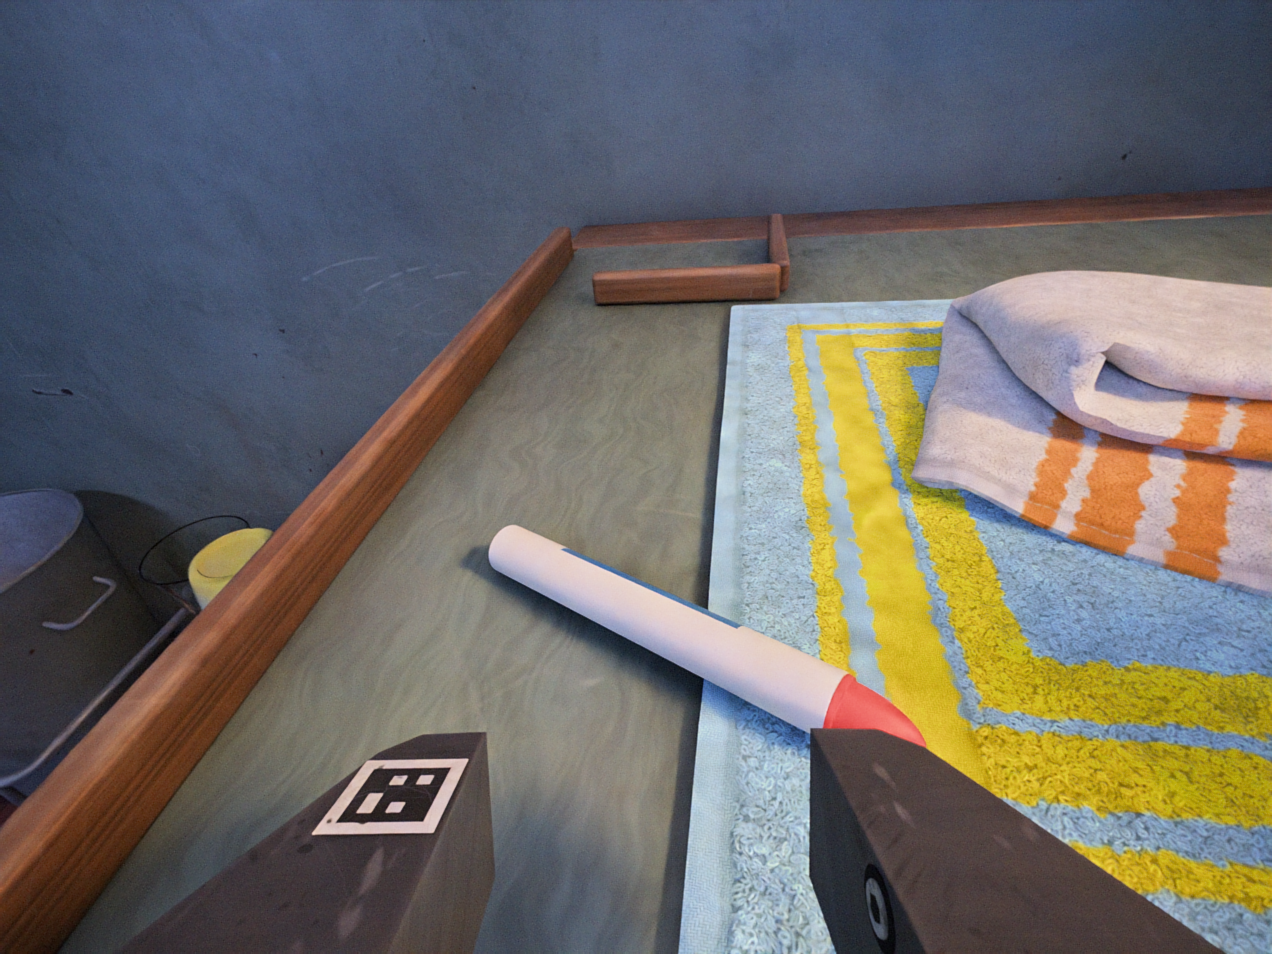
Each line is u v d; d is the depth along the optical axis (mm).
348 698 181
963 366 261
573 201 594
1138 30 453
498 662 186
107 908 141
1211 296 246
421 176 605
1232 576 176
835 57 493
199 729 168
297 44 555
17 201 699
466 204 614
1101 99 480
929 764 84
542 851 142
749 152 544
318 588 214
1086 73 472
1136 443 215
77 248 723
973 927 58
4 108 637
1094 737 146
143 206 676
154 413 861
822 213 555
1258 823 128
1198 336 219
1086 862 66
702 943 121
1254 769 137
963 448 218
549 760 159
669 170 563
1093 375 208
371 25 536
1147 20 449
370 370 754
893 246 462
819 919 122
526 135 567
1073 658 163
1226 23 443
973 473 210
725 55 505
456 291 672
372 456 245
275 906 63
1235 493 193
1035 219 482
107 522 1032
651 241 535
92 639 849
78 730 863
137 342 791
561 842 143
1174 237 420
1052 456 214
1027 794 137
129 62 589
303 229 660
